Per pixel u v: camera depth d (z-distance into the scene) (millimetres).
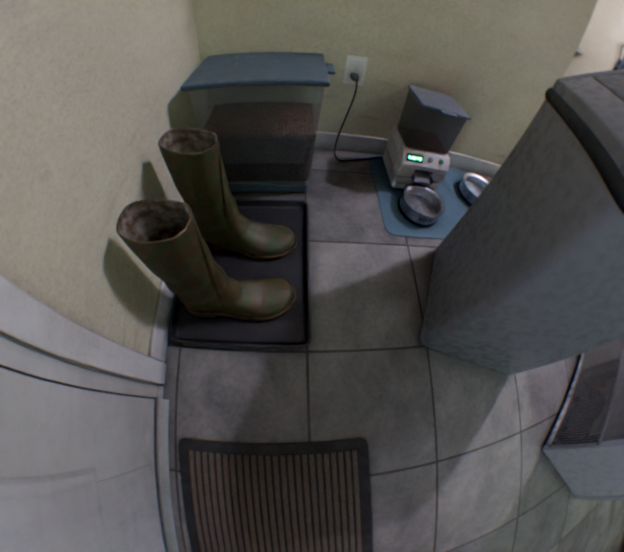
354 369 636
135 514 294
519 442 548
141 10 254
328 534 423
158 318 565
